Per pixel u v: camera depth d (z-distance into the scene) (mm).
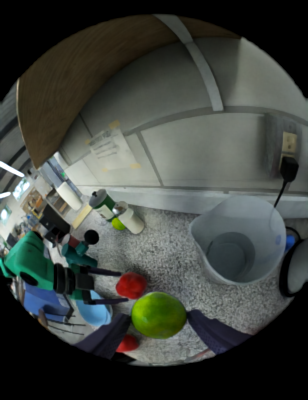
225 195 259
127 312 171
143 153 302
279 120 60
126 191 460
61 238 511
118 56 77
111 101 209
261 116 101
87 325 400
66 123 268
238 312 79
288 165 75
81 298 99
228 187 253
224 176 237
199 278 205
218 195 269
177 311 50
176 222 366
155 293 74
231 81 88
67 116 220
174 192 346
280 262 102
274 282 75
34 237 111
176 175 307
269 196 184
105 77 137
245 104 106
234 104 119
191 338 65
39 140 191
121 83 164
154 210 447
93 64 71
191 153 239
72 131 355
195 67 97
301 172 86
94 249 394
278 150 90
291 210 140
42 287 57
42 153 322
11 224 2365
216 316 101
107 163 405
